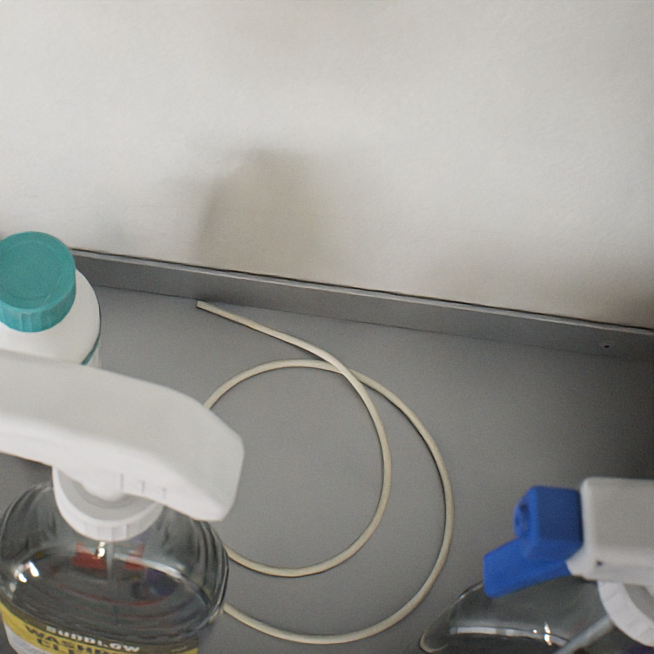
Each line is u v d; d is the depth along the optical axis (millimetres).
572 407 646
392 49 480
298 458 625
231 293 653
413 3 457
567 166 530
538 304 632
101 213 610
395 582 598
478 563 605
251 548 602
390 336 660
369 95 506
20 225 629
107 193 594
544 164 531
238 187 575
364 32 474
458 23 463
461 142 525
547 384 651
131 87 521
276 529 607
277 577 596
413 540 608
